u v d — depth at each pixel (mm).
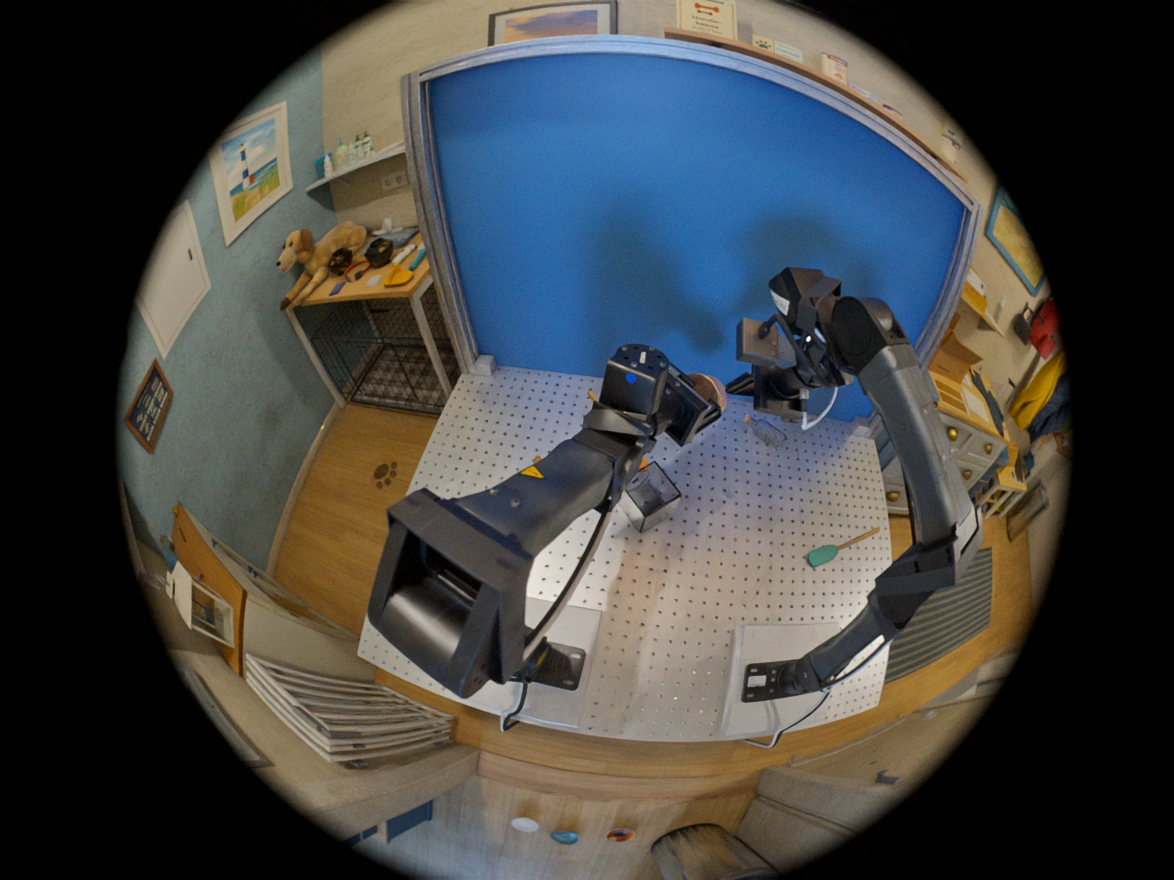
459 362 859
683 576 628
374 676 1046
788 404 446
